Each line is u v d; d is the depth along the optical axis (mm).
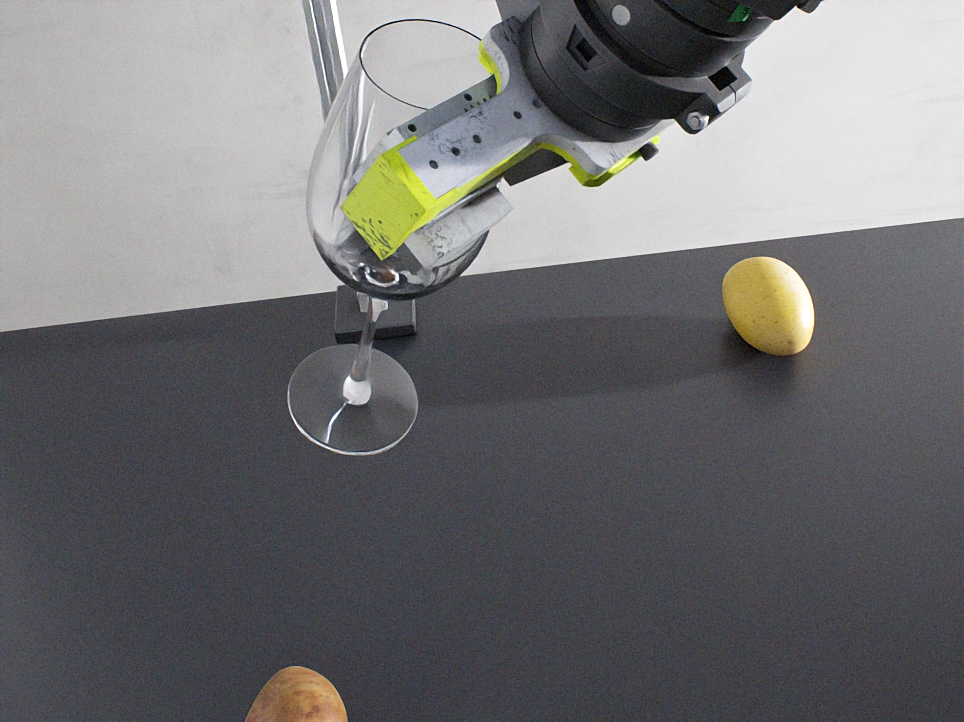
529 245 1129
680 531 600
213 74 1011
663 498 622
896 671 518
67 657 584
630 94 313
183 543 640
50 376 793
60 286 1143
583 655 544
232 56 1002
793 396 678
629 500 623
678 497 621
